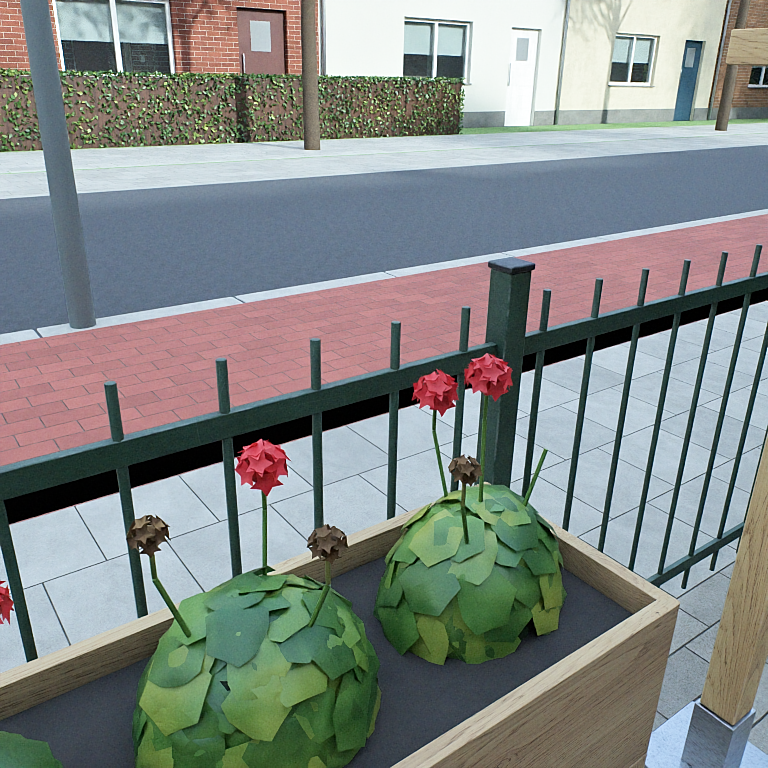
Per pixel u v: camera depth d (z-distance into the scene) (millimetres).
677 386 2896
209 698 565
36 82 2977
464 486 677
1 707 651
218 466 2241
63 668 675
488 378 690
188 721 557
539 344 1045
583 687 694
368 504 2061
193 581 1736
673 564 1573
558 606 788
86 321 3384
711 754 1246
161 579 1740
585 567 845
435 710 672
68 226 3207
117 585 1717
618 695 748
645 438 2472
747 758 1306
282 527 1948
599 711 733
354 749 626
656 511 2057
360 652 628
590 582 843
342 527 1954
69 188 3160
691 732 1271
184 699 563
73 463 691
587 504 2083
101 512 1997
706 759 1257
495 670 719
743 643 1153
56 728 646
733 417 2640
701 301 1270
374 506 2052
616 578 809
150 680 578
